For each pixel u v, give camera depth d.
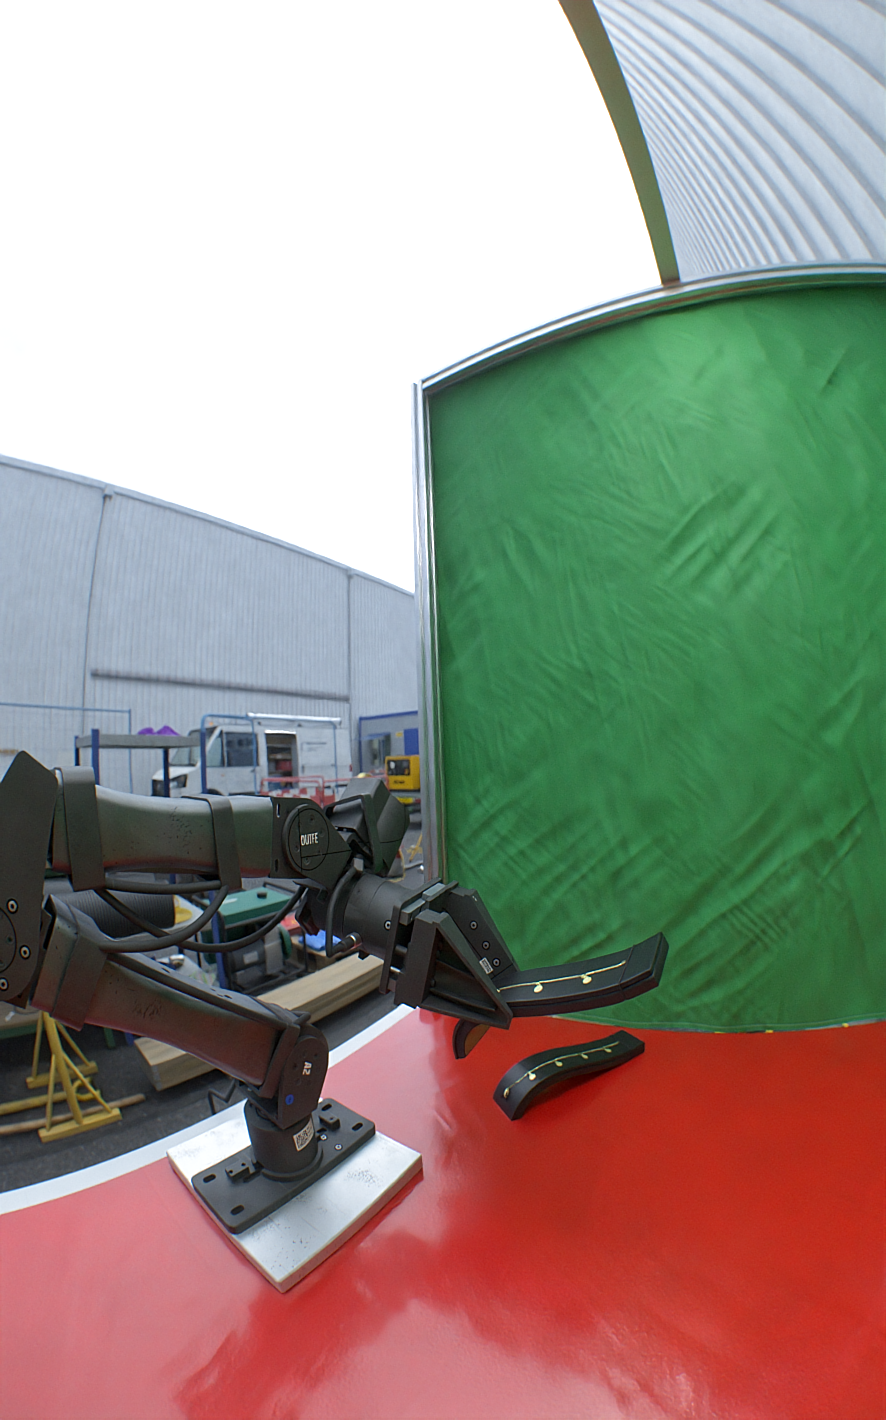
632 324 0.553
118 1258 0.155
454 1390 0.112
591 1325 0.146
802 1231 0.142
